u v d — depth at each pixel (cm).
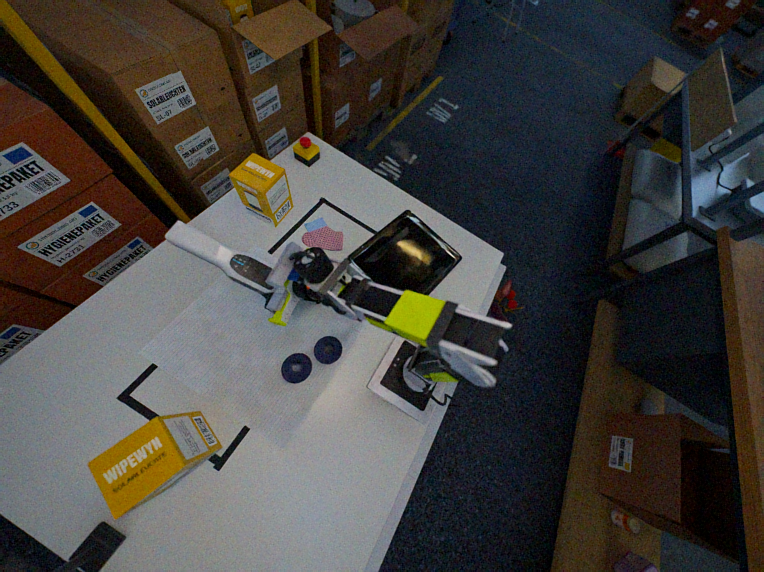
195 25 81.4
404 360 72.1
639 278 148.3
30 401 56.5
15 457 52.8
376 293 45.0
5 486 51.0
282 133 133.6
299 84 126.3
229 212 83.9
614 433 132.5
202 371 65.3
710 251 120.3
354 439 66.7
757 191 119.8
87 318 64.5
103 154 132.9
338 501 61.1
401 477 65.7
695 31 504.6
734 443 80.0
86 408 58.0
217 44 84.9
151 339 65.7
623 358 132.7
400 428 70.0
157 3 81.6
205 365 66.0
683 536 107.6
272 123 125.1
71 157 67.5
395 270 88.2
